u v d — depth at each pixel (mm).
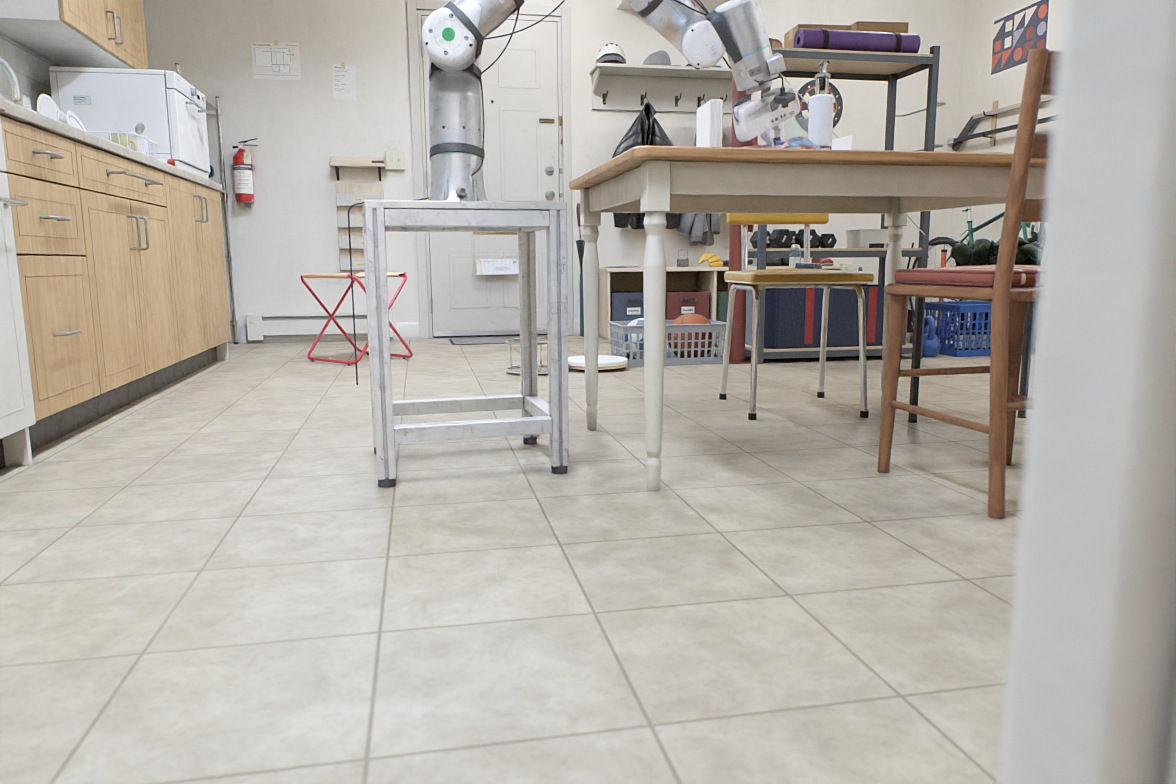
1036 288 1618
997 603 1239
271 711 955
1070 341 265
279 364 4208
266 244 5264
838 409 2844
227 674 1041
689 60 1907
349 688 1005
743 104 1929
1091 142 254
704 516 1669
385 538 1549
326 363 4236
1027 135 1511
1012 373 2024
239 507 1752
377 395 1857
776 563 1408
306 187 5257
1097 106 251
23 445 2122
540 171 5523
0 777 835
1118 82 244
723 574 1361
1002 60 5567
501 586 1317
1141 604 247
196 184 3835
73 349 2407
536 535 1560
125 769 847
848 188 1842
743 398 3082
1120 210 245
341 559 1441
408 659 1077
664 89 5581
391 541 1532
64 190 2388
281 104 5153
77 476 2017
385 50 5221
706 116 1903
